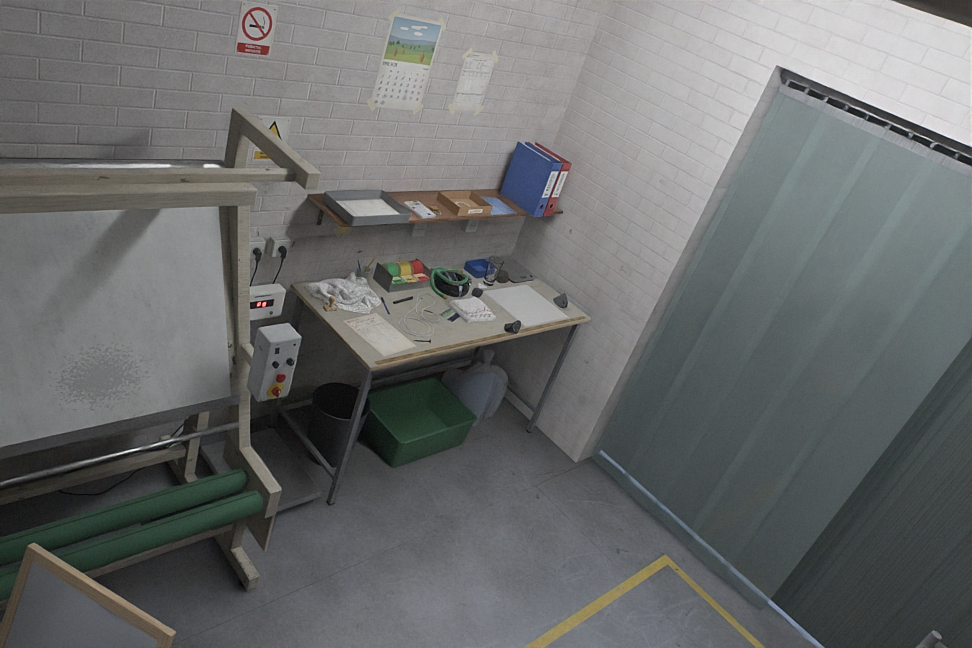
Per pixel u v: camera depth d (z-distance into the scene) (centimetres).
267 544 309.0
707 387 421.1
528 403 472.8
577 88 425.9
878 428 358.4
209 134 298.5
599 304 435.3
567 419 464.9
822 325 370.8
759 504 407.5
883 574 365.8
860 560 372.9
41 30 240.7
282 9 288.9
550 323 412.6
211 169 226.2
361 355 331.6
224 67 286.9
